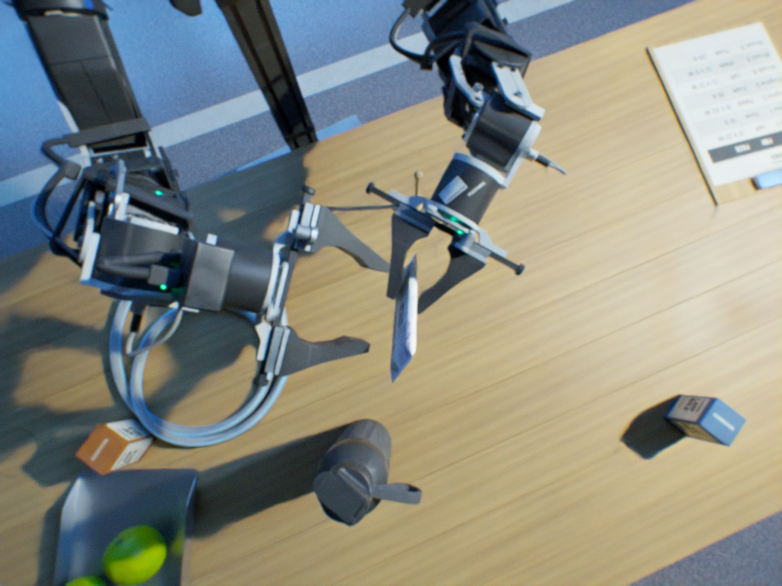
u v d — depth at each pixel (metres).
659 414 0.587
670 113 0.677
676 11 0.714
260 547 0.551
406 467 0.571
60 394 0.587
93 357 0.597
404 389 0.591
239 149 1.595
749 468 0.574
